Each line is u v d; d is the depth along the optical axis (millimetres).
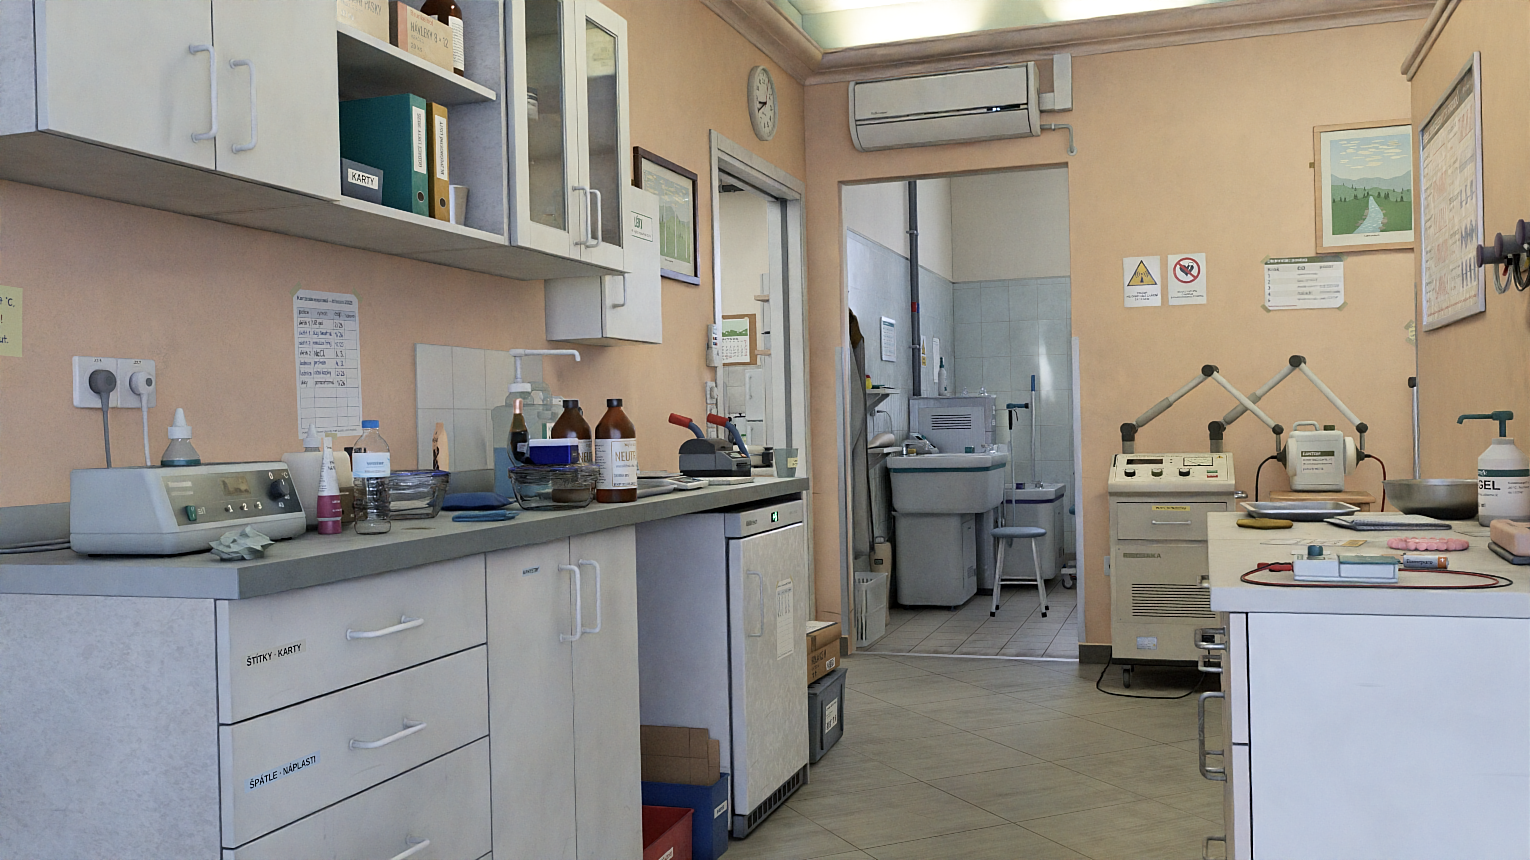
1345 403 5276
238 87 1988
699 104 4727
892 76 5854
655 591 3374
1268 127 5357
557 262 3095
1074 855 3159
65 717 1657
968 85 5536
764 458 6165
